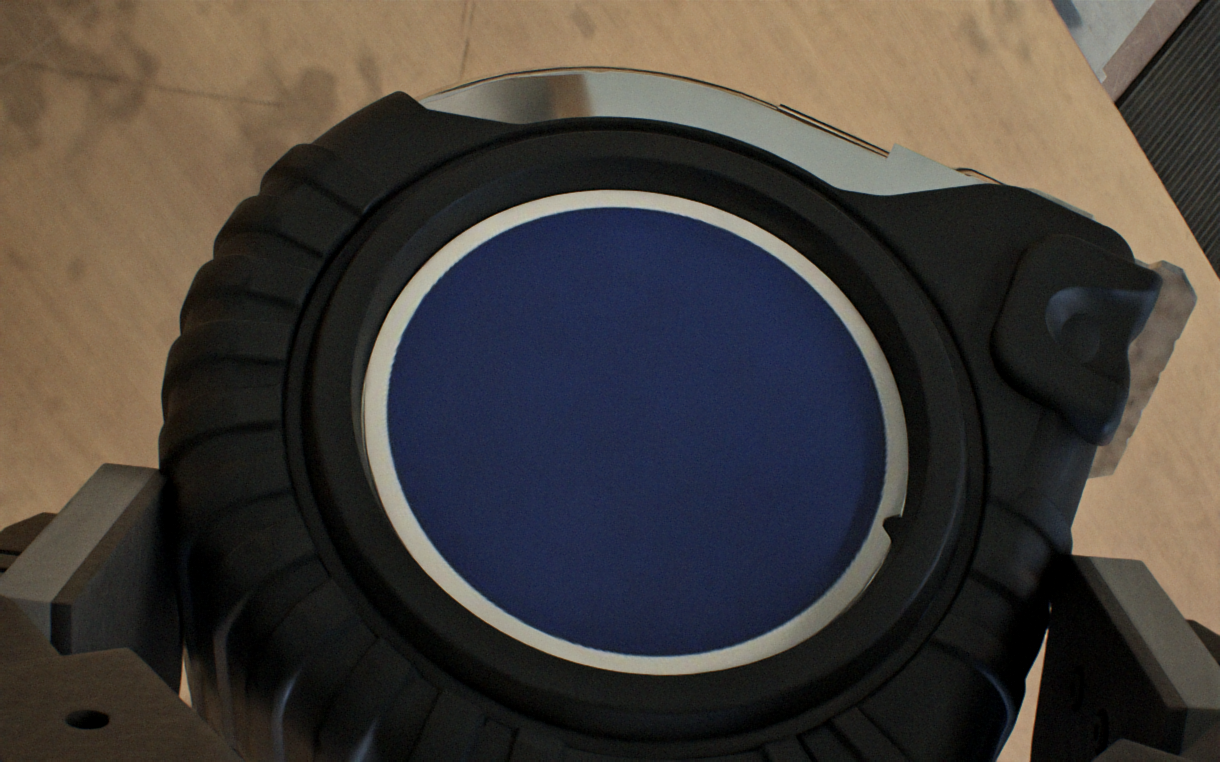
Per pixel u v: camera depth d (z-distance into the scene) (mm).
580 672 149
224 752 98
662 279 177
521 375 169
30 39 279
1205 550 384
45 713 100
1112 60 1532
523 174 178
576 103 189
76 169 282
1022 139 366
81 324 282
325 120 301
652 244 179
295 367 166
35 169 279
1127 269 181
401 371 167
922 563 159
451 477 162
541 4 319
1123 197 377
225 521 156
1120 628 148
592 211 180
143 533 153
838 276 179
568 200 181
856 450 169
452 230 176
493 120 184
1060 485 169
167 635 165
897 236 182
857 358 174
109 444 283
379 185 176
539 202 180
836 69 346
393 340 169
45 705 101
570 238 178
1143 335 200
